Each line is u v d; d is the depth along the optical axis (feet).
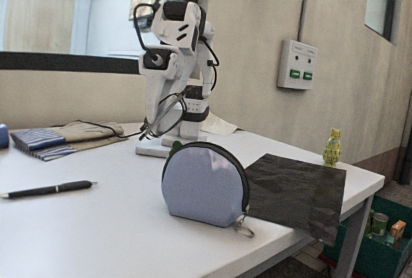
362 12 5.905
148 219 1.054
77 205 1.037
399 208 5.690
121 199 1.166
